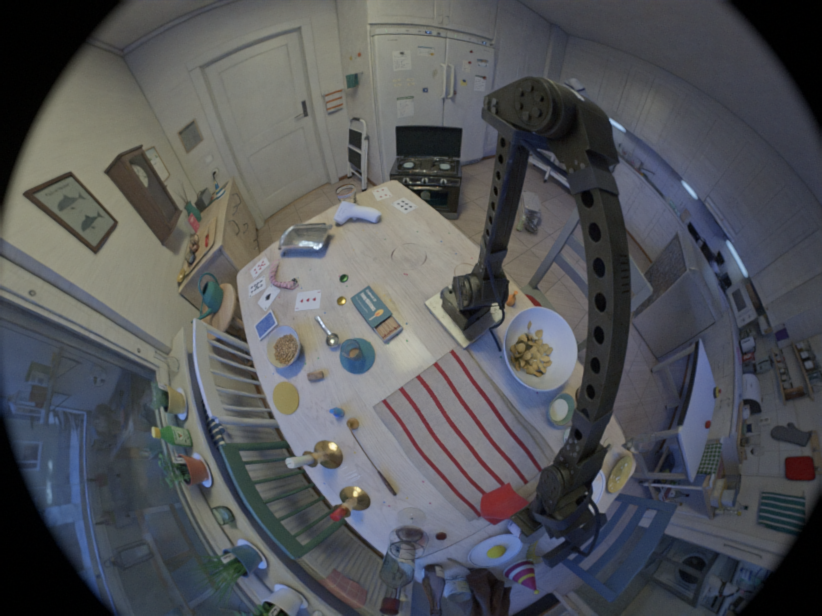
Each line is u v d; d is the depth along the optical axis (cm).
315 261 72.5
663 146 70.6
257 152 123.2
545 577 45.6
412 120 138.1
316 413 52.1
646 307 121.9
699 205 71.7
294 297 66.7
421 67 88.6
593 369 17.3
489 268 38.2
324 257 73.2
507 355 55.4
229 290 81.5
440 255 73.0
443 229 78.0
